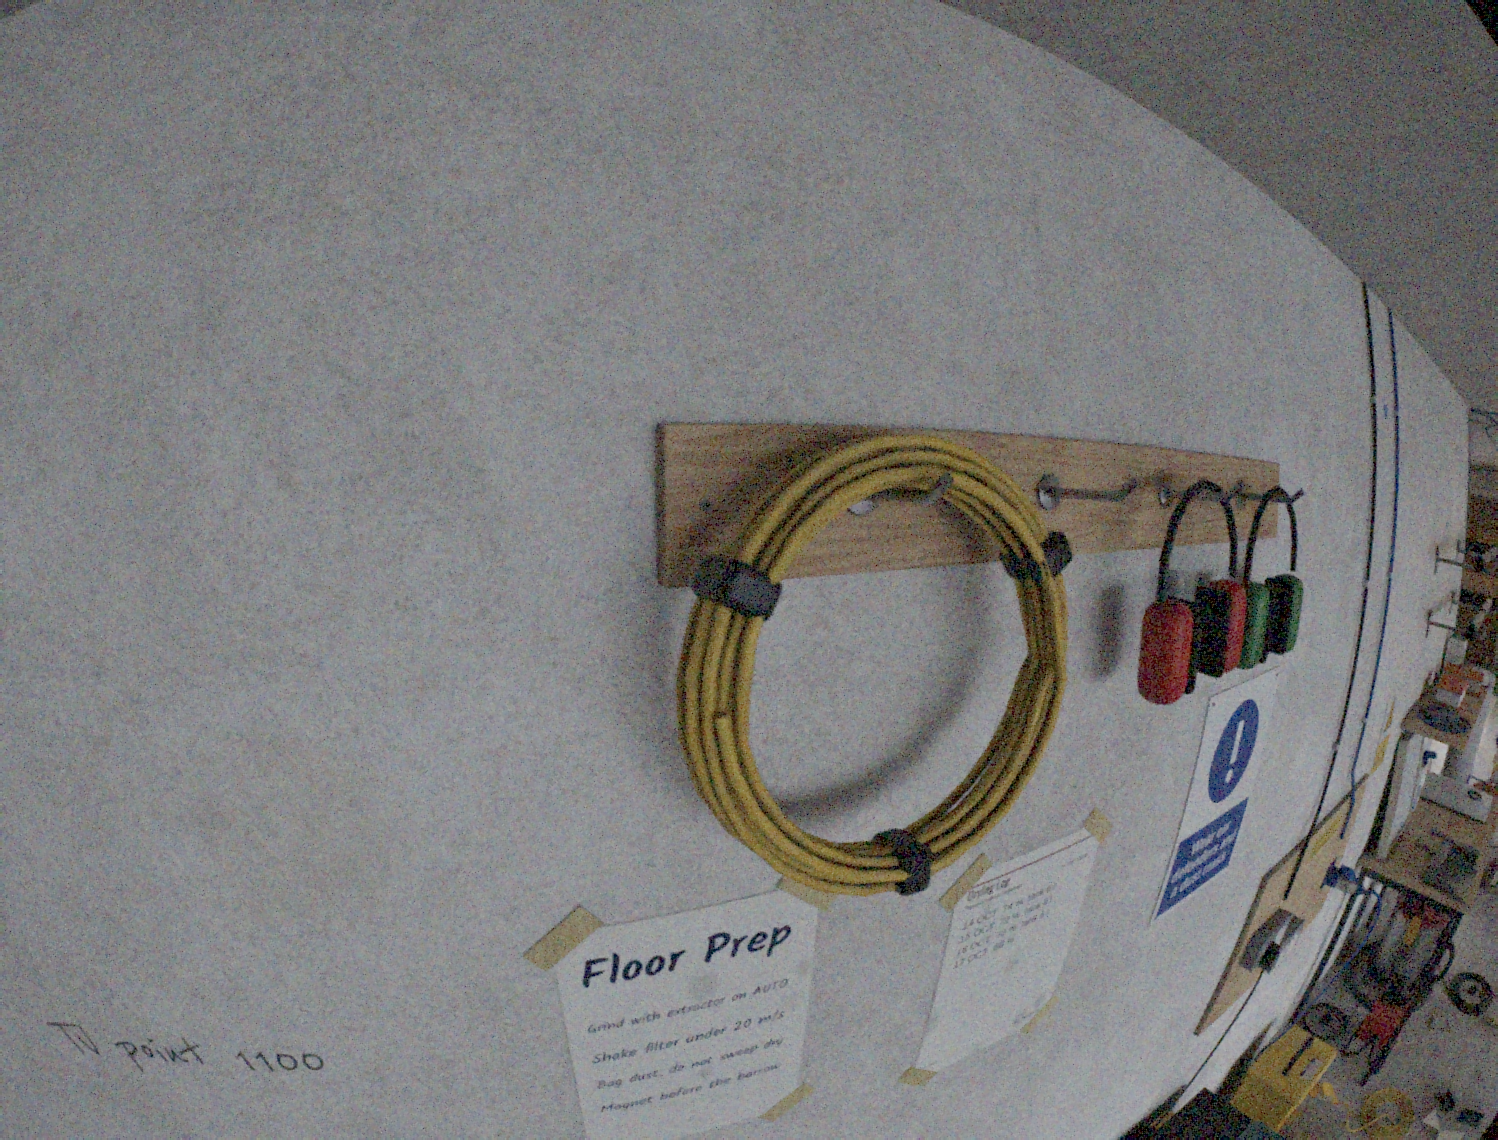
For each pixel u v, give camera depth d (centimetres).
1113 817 68.8
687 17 39.1
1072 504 55.1
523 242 39.0
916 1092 67.4
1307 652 85.9
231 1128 39.7
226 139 30.7
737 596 36.8
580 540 43.5
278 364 35.3
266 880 39.4
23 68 21.2
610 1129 52.7
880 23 43.8
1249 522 68.0
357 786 40.9
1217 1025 113.0
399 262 36.7
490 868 44.9
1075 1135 94.2
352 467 38.0
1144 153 56.0
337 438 37.4
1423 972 141.2
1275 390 70.6
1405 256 63.7
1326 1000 163.1
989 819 45.7
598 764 46.3
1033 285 52.5
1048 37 47.0
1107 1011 81.6
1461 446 148.8
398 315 37.4
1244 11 30.6
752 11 40.5
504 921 45.9
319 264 35.0
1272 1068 126.3
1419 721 133.1
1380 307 90.7
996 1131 79.1
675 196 41.6
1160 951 83.8
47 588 31.2
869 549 48.5
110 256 29.4
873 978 59.5
